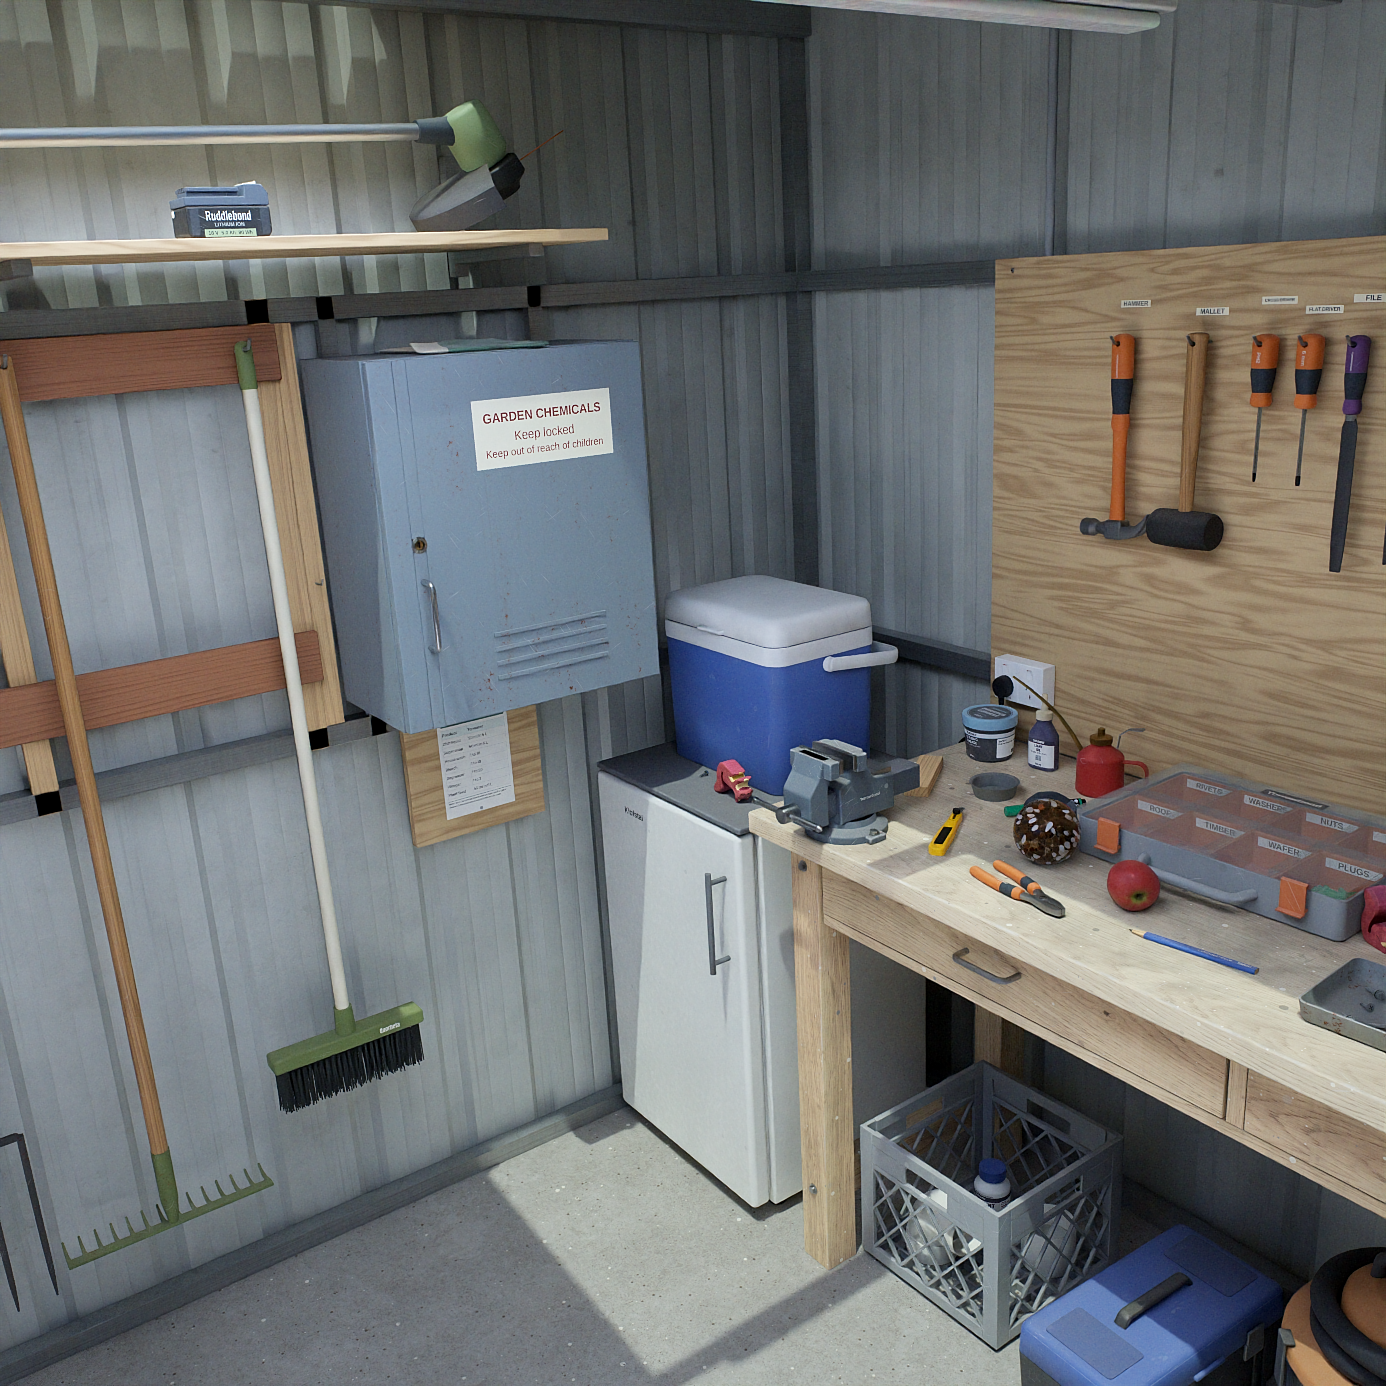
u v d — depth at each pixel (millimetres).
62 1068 2302
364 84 2253
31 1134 2302
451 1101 2802
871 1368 2255
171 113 2094
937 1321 2348
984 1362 2255
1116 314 2177
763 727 2472
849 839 2126
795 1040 2554
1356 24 1832
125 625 2212
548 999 2879
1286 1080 1511
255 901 2443
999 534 2483
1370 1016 1570
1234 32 1972
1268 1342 2141
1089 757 2250
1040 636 2454
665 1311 2405
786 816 2091
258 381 2195
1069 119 2236
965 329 2534
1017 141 2329
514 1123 2893
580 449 2273
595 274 2581
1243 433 2038
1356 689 1977
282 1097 2426
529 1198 2725
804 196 2776
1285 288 1936
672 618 2640
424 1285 2501
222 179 2168
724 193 2727
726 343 2807
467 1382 2272
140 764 2258
